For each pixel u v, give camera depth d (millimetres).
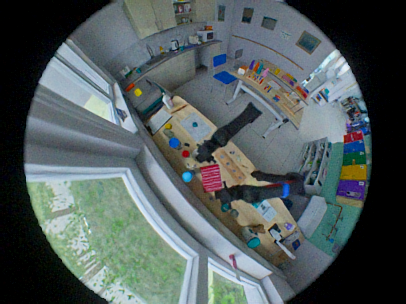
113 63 689
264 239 442
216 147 353
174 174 524
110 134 263
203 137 700
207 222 335
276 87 792
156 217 269
